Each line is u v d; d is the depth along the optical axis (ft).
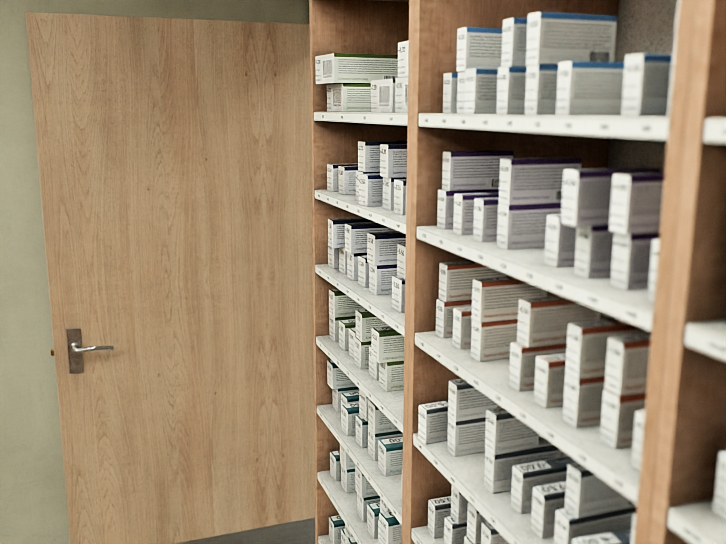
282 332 8.846
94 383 8.216
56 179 7.690
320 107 5.177
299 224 8.664
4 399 8.538
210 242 8.353
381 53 5.244
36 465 8.796
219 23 7.940
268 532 9.283
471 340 3.370
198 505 8.904
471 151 3.535
